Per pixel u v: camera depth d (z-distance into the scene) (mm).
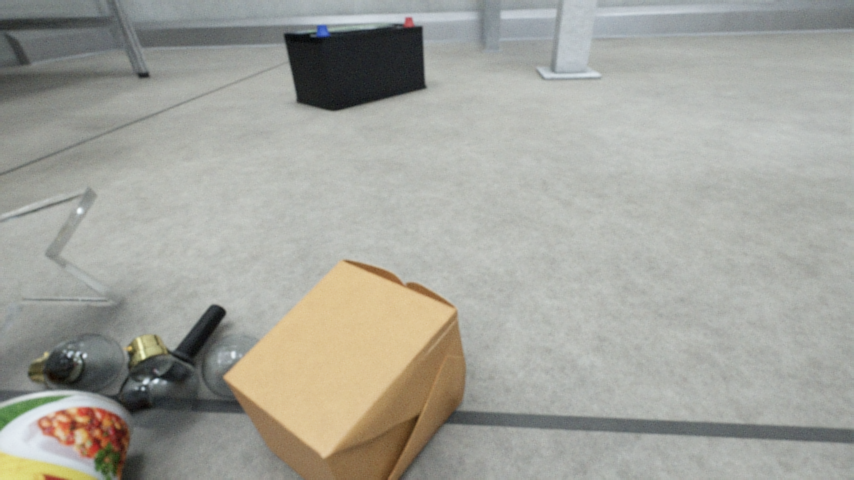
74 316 380
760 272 405
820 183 576
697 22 2219
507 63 1595
